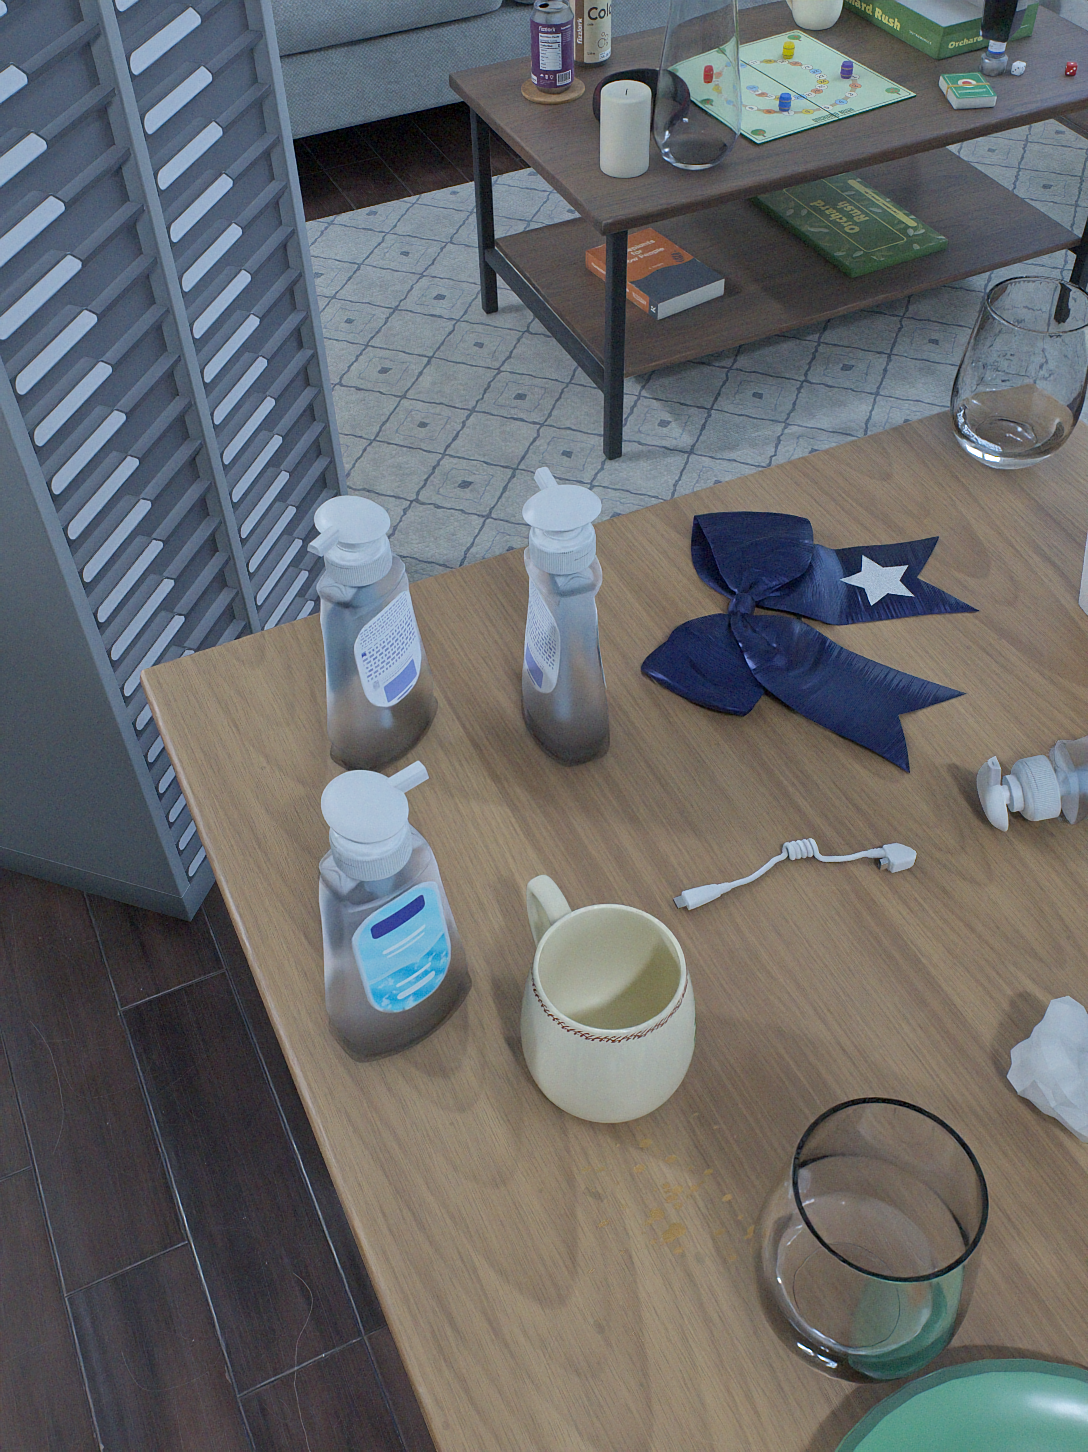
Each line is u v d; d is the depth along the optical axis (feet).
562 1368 1.918
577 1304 1.975
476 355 8.037
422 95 9.165
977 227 7.910
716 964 2.349
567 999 2.264
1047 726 2.693
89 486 4.190
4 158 3.473
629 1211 2.065
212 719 2.758
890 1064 2.216
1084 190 9.175
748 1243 2.028
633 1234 2.041
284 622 5.742
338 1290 4.469
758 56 7.322
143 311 4.297
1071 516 3.114
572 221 8.069
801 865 2.483
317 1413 4.221
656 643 2.873
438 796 2.611
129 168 4.026
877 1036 2.250
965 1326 1.942
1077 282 7.946
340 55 8.766
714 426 7.519
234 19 4.416
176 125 4.242
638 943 2.177
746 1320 1.955
